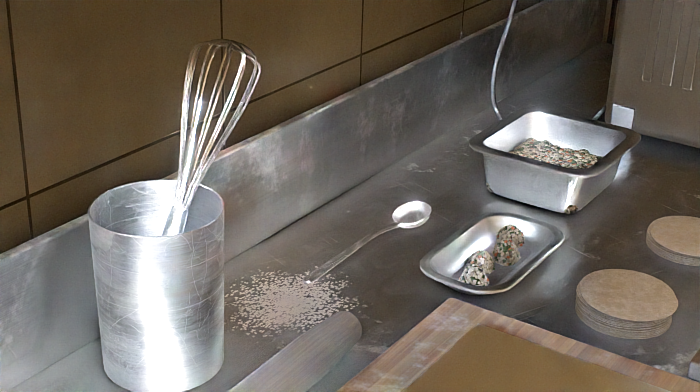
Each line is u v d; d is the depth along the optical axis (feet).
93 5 2.978
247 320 3.348
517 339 3.107
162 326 2.877
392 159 4.462
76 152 3.067
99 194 3.189
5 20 2.743
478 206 4.141
